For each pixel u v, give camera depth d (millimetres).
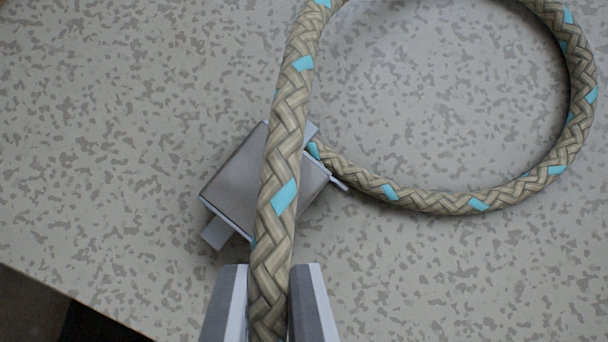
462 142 221
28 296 976
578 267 214
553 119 222
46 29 227
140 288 214
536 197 218
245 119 222
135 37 226
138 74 224
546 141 221
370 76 224
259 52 226
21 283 979
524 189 207
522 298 213
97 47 226
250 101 223
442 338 211
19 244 216
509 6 228
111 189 218
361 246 215
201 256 215
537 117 222
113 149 221
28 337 968
